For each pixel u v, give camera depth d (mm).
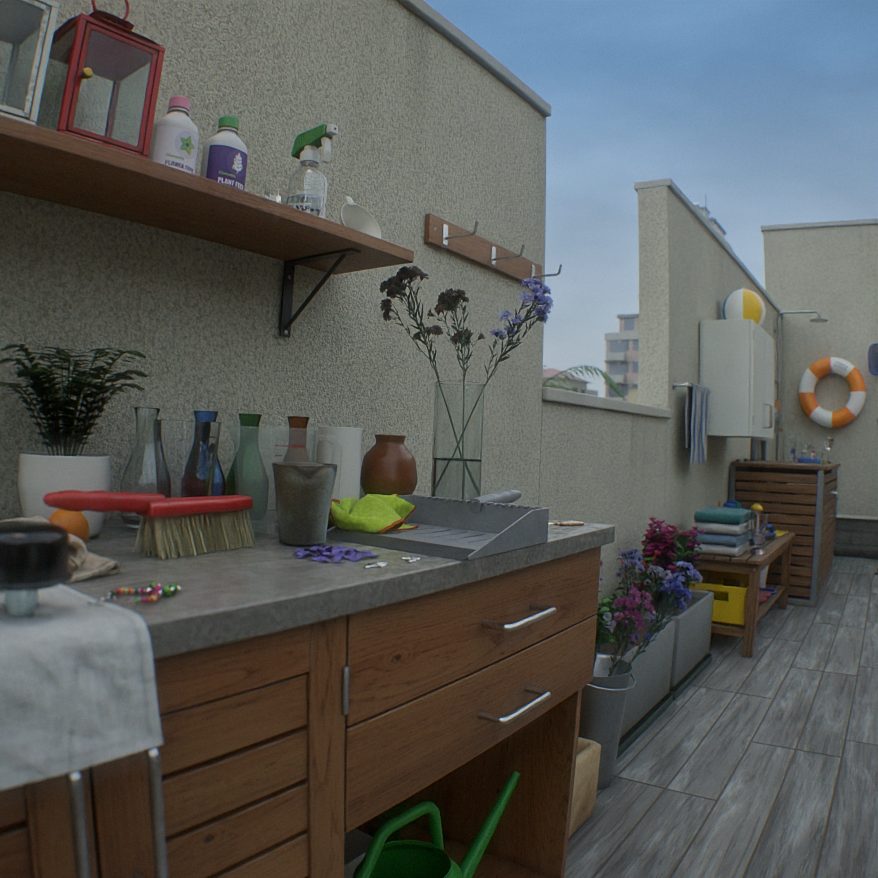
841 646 3010
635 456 2760
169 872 503
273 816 600
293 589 618
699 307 3567
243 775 573
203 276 1110
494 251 1816
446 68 1656
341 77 1353
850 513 5622
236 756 568
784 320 6034
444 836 1341
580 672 1149
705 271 3687
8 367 847
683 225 3341
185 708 530
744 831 1491
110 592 533
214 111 1105
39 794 416
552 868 1196
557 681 1076
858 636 3163
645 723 2148
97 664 430
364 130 1418
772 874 1301
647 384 3165
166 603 533
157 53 826
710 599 2826
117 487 991
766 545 3400
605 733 1744
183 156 926
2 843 395
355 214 1248
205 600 554
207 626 519
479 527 1045
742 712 2276
